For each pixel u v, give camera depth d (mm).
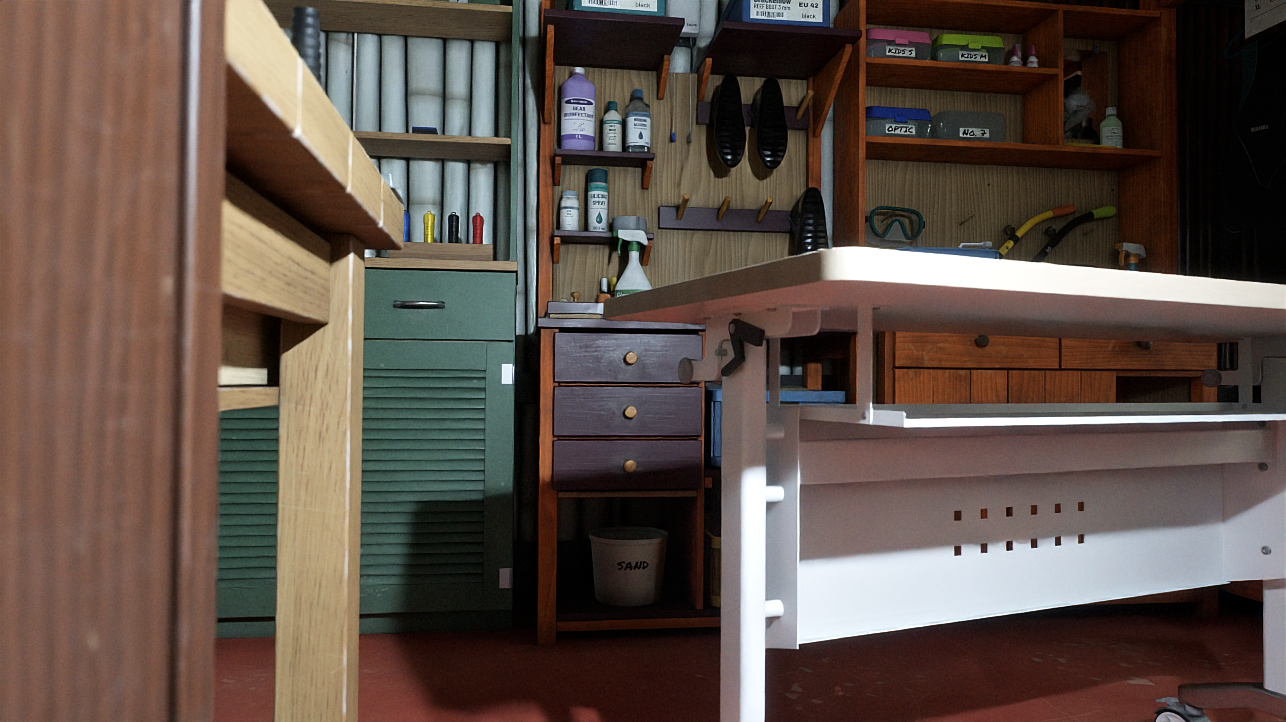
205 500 294
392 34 2477
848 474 995
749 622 918
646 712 1659
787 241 2600
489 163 2515
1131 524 1305
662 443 2107
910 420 802
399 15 2326
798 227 2463
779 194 2600
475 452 2157
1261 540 1340
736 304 857
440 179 2518
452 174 2497
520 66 2539
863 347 851
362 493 2119
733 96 2424
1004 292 723
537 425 2457
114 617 236
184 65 282
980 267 694
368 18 2348
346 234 744
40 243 197
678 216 2516
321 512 736
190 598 282
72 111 211
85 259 218
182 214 281
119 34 235
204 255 291
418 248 2157
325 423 737
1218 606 2490
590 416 2084
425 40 2492
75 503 214
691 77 2569
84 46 216
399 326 2129
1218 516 1389
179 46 275
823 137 2660
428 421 2143
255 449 2079
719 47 2373
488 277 2161
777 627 970
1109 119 2680
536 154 2531
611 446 2090
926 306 862
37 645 198
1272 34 2439
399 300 2130
